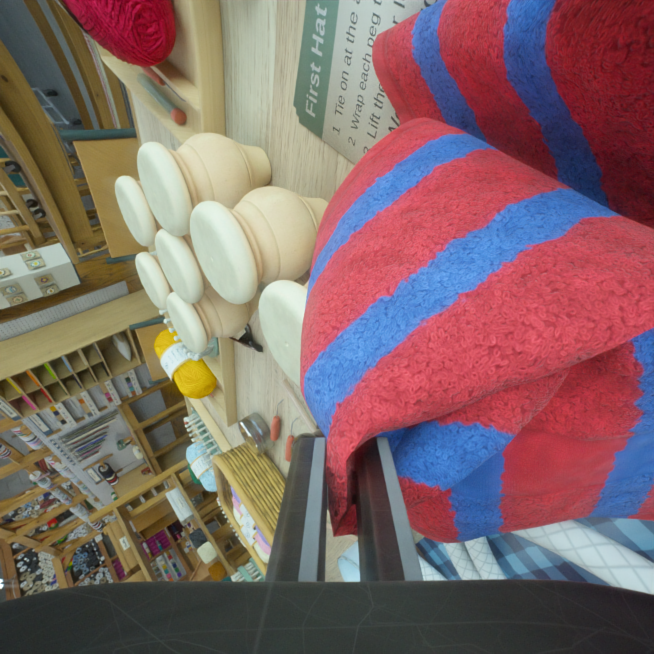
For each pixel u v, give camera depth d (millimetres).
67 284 3074
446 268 121
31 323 3154
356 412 105
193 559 8638
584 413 136
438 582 53
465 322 105
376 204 157
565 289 102
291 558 71
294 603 50
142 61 359
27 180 2196
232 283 273
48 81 4244
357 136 265
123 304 3498
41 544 6421
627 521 230
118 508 2377
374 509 84
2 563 8224
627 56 108
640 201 142
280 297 228
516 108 156
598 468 149
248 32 307
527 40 129
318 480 95
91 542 8686
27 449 9881
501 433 120
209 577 3703
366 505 87
